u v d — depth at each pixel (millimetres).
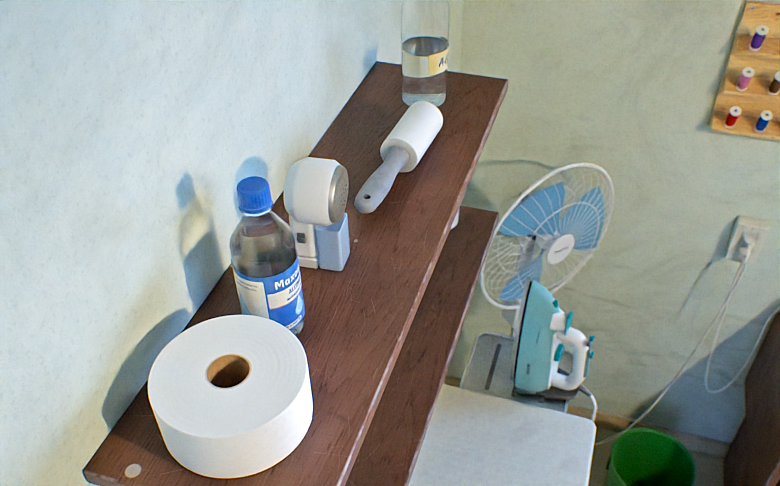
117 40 583
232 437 601
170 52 654
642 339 2270
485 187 2089
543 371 1581
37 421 579
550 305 1500
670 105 1770
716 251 1989
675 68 1710
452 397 1598
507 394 1636
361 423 680
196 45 692
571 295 2245
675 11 1631
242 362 667
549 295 1495
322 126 1043
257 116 842
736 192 1861
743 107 1705
